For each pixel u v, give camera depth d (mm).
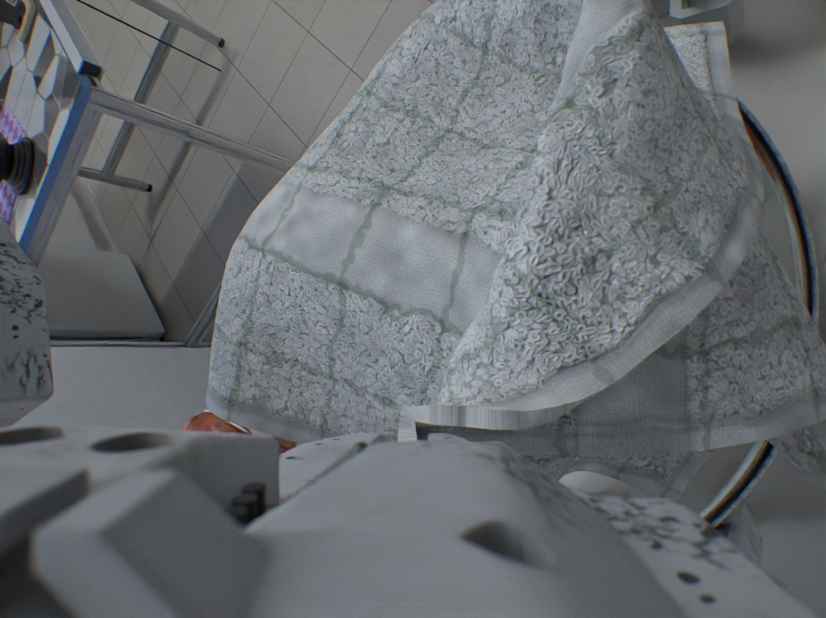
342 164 153
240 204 1989
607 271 101
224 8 2152
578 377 101
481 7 147
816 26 226
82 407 1087
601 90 103
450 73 157
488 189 133
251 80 2003
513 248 104
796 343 118
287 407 158
